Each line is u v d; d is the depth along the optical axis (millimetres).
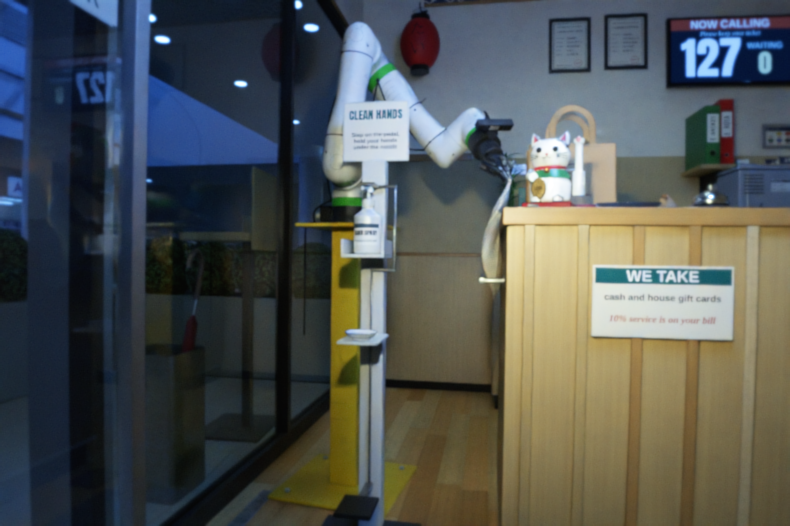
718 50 2979
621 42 3135
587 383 1194
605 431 1188
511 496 1225
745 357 1126
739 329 1137
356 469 1864
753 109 3015
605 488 1188
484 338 3276
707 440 1150
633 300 1162
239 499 1775
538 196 1292
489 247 1587
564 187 1286
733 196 1335
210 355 3641
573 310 1198
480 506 1752
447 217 3328
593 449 1192
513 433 1223
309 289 3612
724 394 1143
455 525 1623
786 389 1121
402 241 3378
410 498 1808
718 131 2774
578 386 1187
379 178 1556
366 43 1676
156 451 1718
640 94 3123
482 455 2219
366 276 1565
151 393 1719
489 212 3283
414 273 3348
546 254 1207
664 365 1165
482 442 2379
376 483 1565
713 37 2982
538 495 1214
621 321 1166
